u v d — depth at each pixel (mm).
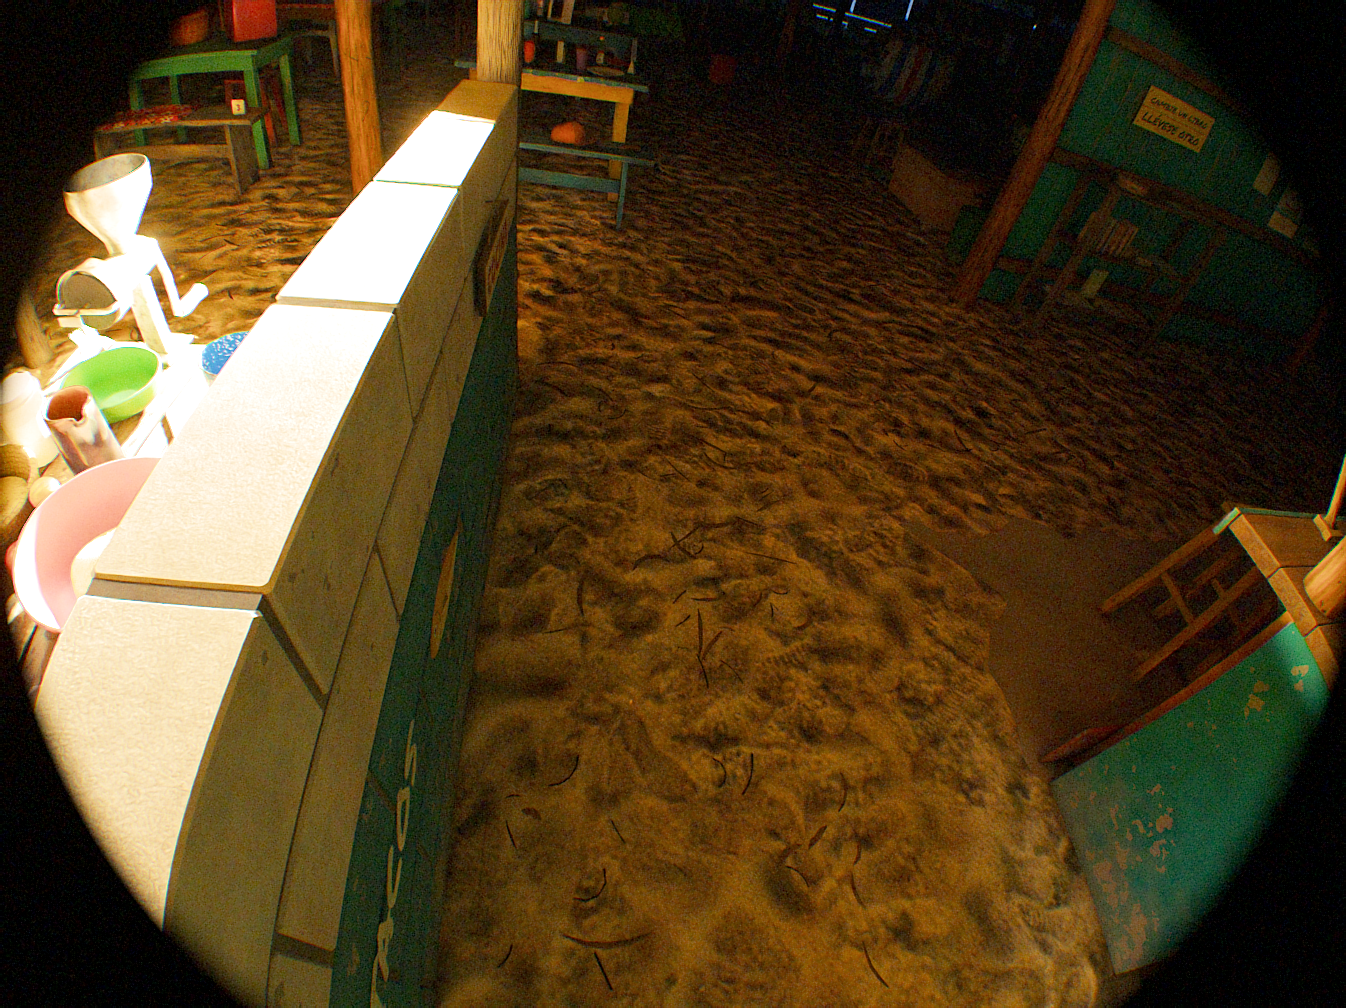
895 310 3481
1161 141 3074
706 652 1672
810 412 2589
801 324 3143
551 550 1825
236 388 539
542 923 1154
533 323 2679
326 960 501
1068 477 2612
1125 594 1952
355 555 591
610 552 1861
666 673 1608
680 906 1220
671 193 4168
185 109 2890
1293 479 3148
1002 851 1402
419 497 853
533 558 1790
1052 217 3423
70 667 330
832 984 1152
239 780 358
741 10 10488
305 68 5305
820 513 2145
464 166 1021
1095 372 3484
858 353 3031
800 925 1228
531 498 1950
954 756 1573
